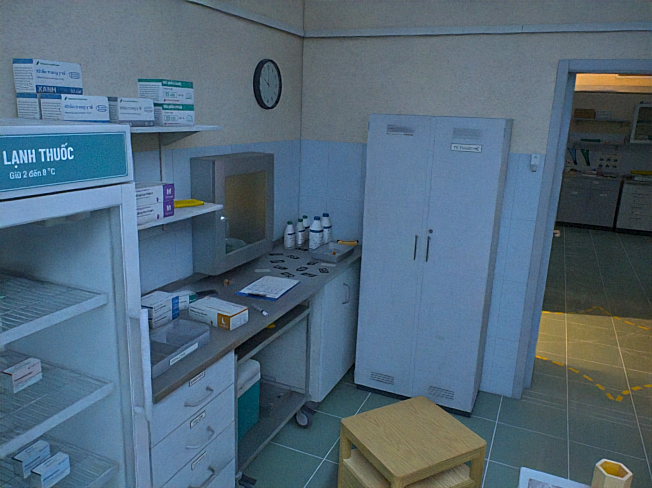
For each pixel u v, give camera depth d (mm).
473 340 3055
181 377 1789
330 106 3558
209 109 2703
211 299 2327
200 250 2707
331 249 3500
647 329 4697
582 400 3464
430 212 2999
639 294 5644
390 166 3038
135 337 1499
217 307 2238
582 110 8762
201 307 2230
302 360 3133
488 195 2848
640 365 3995
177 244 2611
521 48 3010
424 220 3020
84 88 1986
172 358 1846
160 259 2509
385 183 3072
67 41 1892
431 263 3060
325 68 3516
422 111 3314
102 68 2050
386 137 3012
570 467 2791
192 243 2718
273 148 3362
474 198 2882
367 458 1998
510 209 3219
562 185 8907
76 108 1661
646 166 8760
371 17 3320
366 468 2116
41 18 1788
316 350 3078
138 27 2190
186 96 2136
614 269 6561
